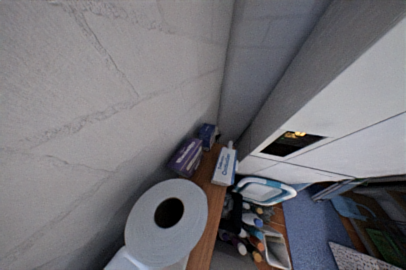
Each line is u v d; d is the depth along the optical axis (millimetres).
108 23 78
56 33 60
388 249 873
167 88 162
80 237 112
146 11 99
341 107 205
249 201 1043
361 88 171
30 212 73
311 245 987
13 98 54
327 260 916
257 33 359
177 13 133
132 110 120
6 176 60
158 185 154
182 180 160
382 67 145
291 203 1265
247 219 783
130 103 115
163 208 153
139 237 110
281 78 434
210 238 247
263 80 484
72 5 61
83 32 68
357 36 157
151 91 136
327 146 312
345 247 959
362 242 1011
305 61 285
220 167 281
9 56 50
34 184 71
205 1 178
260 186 914
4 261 70
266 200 953
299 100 248
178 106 211
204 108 387
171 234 112
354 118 217
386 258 866
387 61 139
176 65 164
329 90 186
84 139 88
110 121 102
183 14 143
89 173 100
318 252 952
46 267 93
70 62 68
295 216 1163
